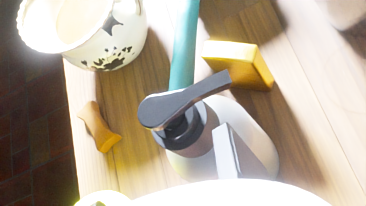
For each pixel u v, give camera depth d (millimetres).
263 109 268
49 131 1609
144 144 303
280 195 54
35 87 1747
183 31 282
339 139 239
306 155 244
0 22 2063
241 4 307
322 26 269
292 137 252
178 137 150
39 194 1514
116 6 287
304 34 274
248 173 75
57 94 1665
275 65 276
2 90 1851
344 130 239
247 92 278
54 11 321
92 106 328
